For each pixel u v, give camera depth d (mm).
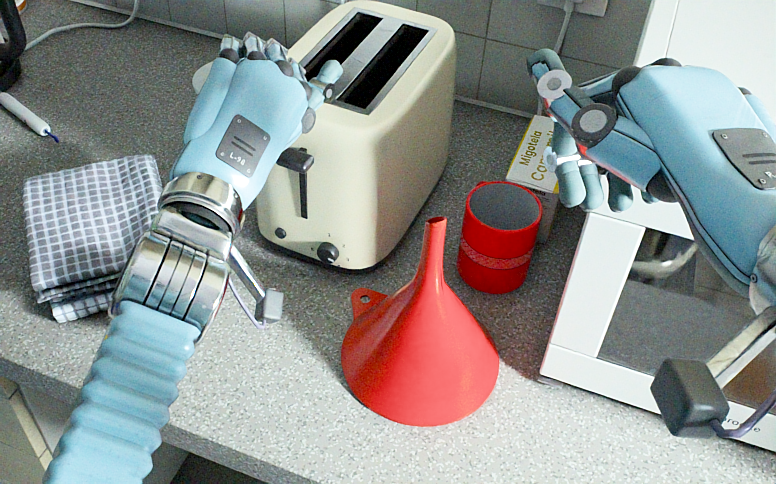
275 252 878
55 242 787
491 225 877
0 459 1092
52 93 1077
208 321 538
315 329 801
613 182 473
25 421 978
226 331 795
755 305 329
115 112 1052
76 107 1057
